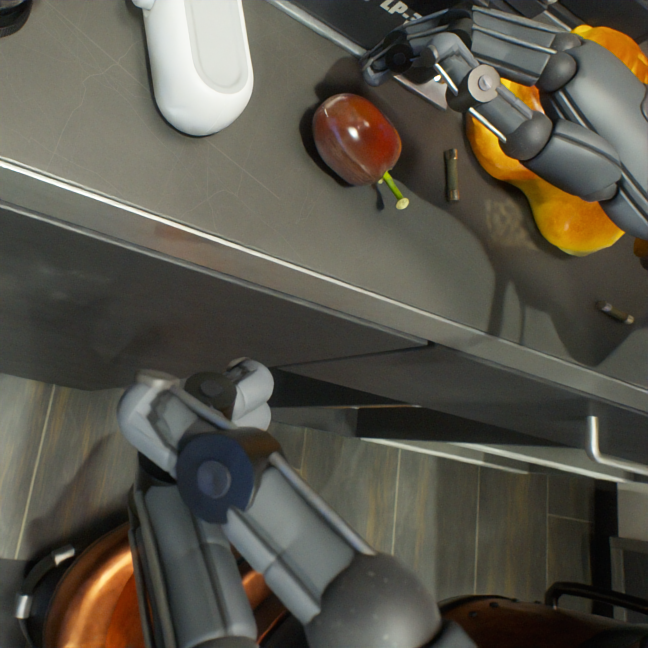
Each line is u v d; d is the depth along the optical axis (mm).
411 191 317
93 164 234
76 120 234
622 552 1584
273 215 272
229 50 235
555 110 219
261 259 269
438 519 1499
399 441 1346
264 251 266
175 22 227
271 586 84
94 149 235
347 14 291
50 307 429
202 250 271
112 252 288
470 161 345
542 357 352
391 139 268
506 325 336
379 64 246
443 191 329
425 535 1470
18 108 224
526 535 1641
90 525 1096
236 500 86
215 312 367
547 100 221
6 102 222
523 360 366
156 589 95
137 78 250
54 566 938
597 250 357
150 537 101
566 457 1218
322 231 284
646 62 369
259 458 89
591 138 215
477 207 341
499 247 345
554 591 494
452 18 235
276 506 85
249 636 87
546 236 352
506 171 335
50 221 264
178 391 100
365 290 293
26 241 293
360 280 290
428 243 317
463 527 1534
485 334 329
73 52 238
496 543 1581
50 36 234
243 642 84
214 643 83
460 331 328
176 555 96
